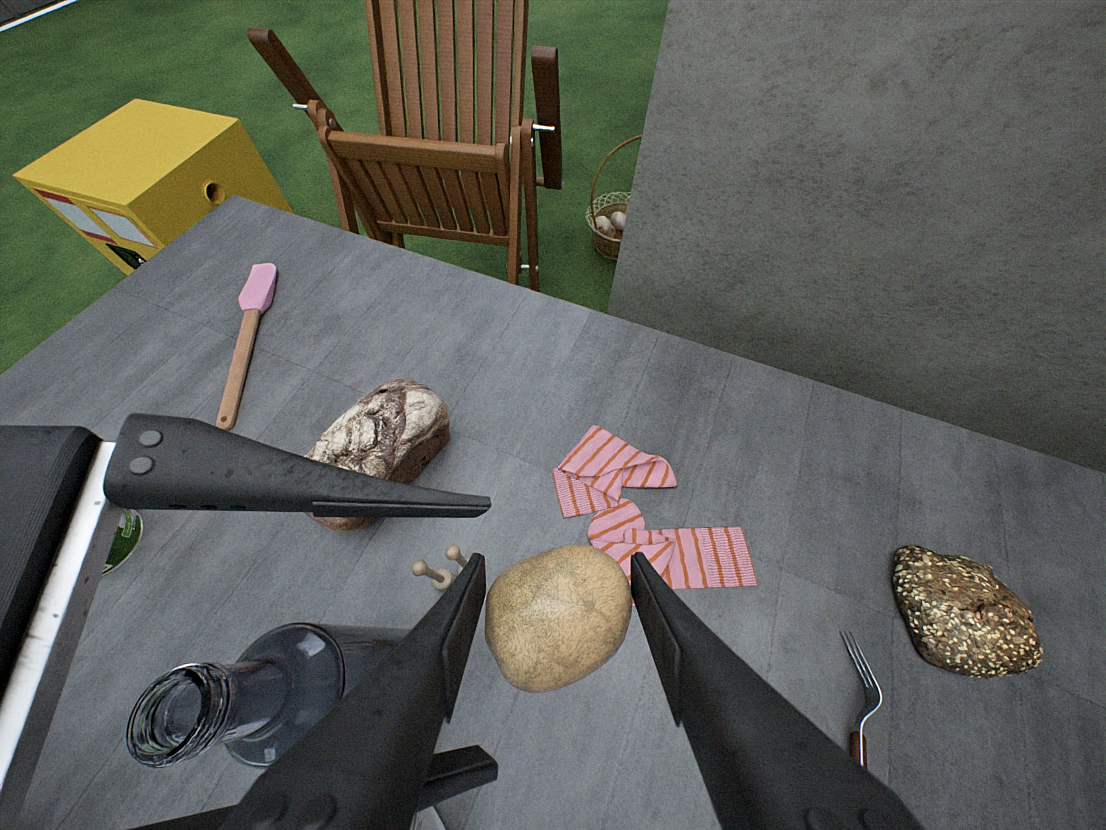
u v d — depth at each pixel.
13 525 0.082
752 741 0.064
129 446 0.096
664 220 0.642
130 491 0.095
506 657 0.116
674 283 0.730
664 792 0.334
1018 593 0.399
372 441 0.380
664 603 0.106
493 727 0.358
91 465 0.097
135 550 0.439
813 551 0.422
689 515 0.443
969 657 0.349
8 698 0.078
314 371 0.547
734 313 0.729
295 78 0.929
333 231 0.685
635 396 0.517
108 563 0.420
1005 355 0.591
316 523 0.448
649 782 0.338
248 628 0.400
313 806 0.055
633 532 0.426
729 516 0.441
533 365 0.543
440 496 0.125
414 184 1.041
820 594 0.402
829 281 0.611
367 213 1.164
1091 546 0.418
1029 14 0.352
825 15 0.401
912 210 0.498
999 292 0.530
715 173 0.557
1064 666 0.369
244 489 0.103
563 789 0.337
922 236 0.516
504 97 1.055
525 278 1.700
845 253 0.570
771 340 0.743
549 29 2.877
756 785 0.058
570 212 1.900
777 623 0.391
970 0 0.359
